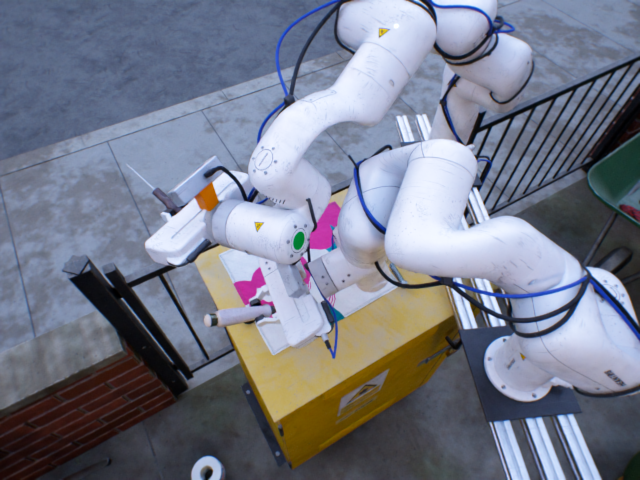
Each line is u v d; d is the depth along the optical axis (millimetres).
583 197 2367
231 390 1752
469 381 1785
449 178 509
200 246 625
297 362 880
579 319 491
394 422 1690
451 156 515
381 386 1237
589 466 753
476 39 646
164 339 1386
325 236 1060
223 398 1733
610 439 1669
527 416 791
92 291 1028
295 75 589
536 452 770
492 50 768
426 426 1683
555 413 795
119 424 1593
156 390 1545
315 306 774
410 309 951
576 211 2311
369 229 594
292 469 1526
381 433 1666
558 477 743
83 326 1218
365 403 1308
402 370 1227
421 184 514
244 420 1687
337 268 776
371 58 573
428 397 1746
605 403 1744
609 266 1730
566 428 787
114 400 1441
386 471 1593
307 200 588
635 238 2213
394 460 1614
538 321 494
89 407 1383
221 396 1738
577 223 2264
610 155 1741
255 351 892
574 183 2426
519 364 748
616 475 1600
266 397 839
